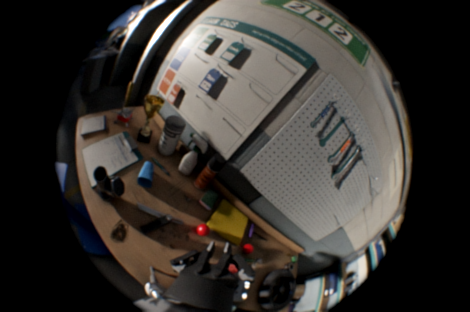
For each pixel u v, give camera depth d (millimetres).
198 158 628
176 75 508
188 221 388
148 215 292
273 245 530
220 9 273
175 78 516
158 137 584
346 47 150
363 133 268
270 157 470
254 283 276
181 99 541
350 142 313
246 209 580
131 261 119
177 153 612
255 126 455
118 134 370
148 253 189
